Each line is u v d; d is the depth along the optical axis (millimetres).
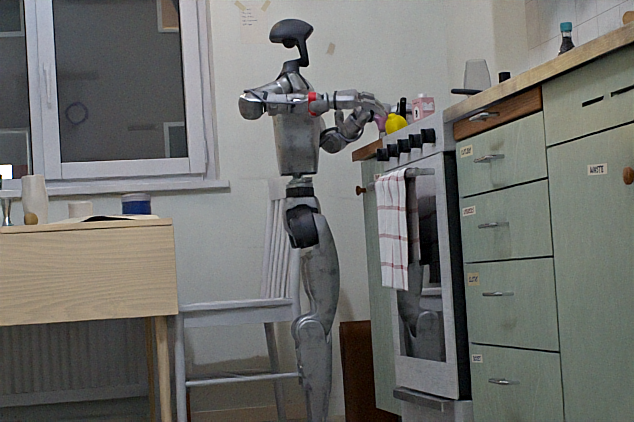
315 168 4223
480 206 3162
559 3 4149
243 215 5140
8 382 4874
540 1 4302
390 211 3576
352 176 5229
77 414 4986
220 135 5139
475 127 3154
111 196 5049
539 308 2821
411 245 3486
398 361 3837
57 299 4290
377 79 5267
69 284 4300
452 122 3335
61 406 4976
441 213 3351
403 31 5297
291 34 4244
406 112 4217
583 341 2599
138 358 4971
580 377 2623
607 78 2427
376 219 4143
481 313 3196
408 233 3545
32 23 5144
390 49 5283
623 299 2410
